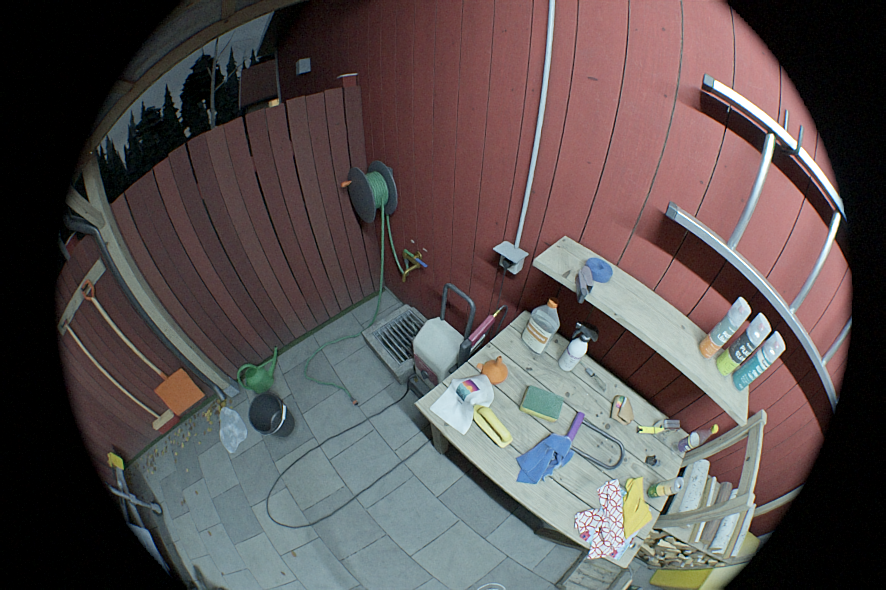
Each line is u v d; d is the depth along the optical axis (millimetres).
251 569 476
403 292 2063
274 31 1226
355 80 1095
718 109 218
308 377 1657
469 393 737
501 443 656
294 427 1381
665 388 679
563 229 772
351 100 1141
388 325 1915
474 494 1194
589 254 702
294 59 1572
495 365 818
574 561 784
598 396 786
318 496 1075
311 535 863
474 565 845
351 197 1448
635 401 755
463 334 1645
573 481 579
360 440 1397
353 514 1035
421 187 1216
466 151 894
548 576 734
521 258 912
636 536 388
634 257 620
